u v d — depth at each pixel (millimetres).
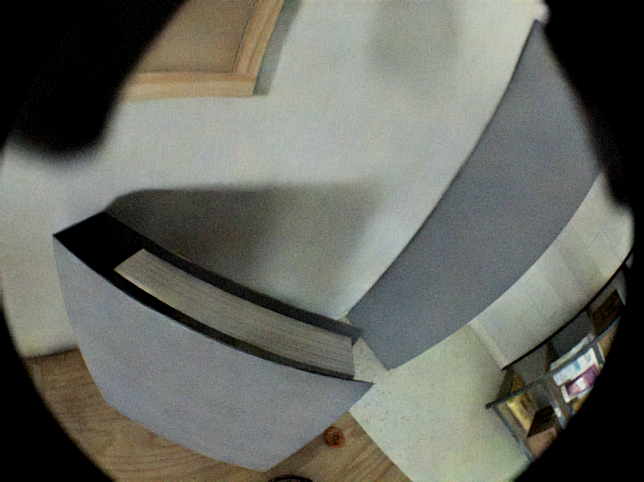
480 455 788
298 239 467
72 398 178
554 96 396
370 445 335
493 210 703
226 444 195
